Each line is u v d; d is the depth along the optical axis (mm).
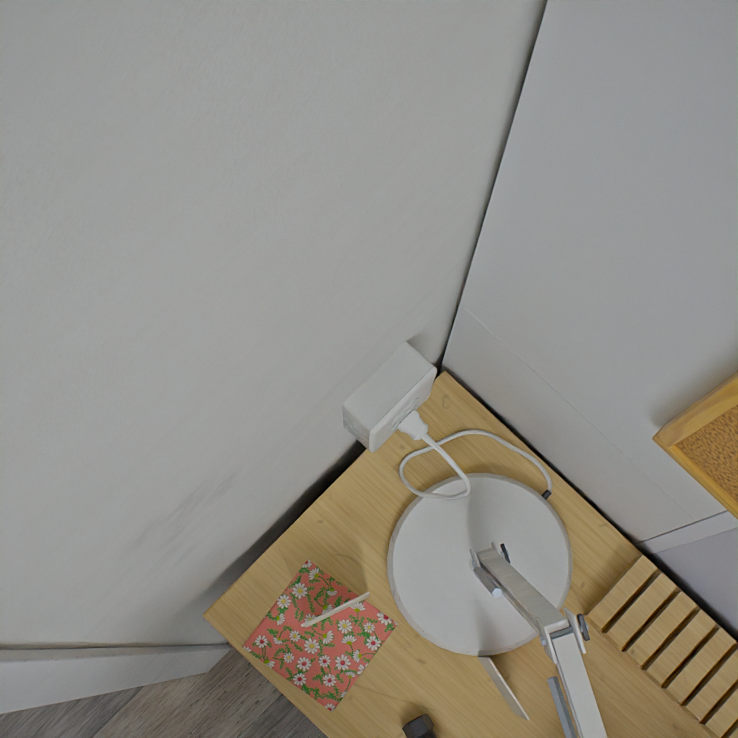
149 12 342
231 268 585
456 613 1357
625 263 820
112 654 1137
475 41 614
